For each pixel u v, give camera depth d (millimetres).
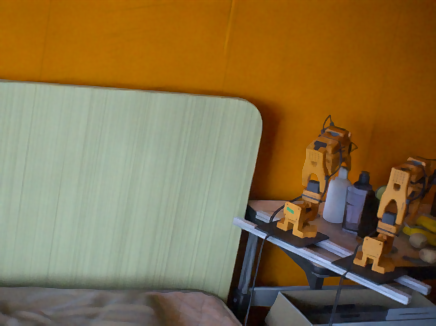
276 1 2972
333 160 2956
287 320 3068
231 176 2987
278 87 3071
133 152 2862
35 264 2883
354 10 3073
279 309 3117
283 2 2981
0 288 2739
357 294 3265
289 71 3066
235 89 3023
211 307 2954
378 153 3282
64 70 2817
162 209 2952
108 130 2816
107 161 2846
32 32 2749
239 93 3032
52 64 2799
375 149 3272
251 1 2944
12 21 2719
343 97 3164
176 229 2989
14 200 2797
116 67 2868
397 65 3195
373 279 2628
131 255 2970
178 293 3011
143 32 2861
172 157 2906
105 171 2855
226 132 2933
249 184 3015
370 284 2641
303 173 2855
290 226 2855
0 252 2836
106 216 2903
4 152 2741
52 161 2794
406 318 3091
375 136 3255
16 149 2749
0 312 2542
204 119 2897
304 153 3182
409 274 2820
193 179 2951
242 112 2928
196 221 3001
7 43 2734
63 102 2747
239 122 2936
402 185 2687
